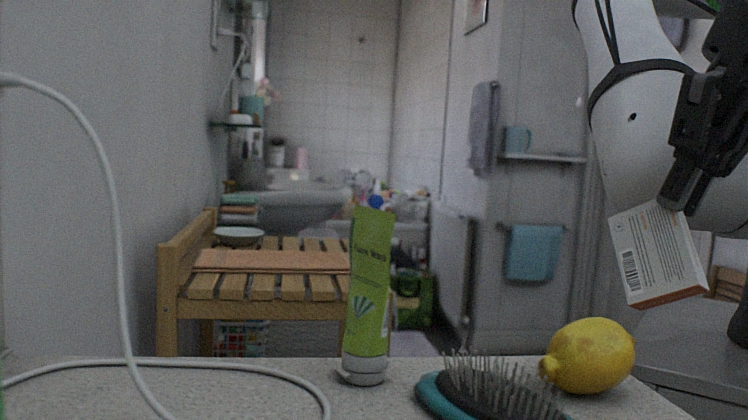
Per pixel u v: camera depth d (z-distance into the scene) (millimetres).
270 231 2157
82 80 525
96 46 558
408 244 3623
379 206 3599
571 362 351
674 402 490
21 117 404
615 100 573
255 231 1134
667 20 2142
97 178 583
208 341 1193
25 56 404
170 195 973
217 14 1402
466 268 2784
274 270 867
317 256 965
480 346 2718
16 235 404
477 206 2774
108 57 599
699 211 513
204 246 1047
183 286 773
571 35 2611
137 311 772
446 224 3045
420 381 350
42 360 367
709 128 394
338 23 4818
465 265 2779
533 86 2612
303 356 1865
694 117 391
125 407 312
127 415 303
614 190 545
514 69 2586
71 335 522
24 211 416
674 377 487
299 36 4778
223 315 766
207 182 1441
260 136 4153
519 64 2587
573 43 2618
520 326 2757
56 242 480
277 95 4122
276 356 1853
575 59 2629
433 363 410
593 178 2651
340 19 4816
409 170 4286
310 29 4786
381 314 353
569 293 2779
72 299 523
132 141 713
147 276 825
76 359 373
